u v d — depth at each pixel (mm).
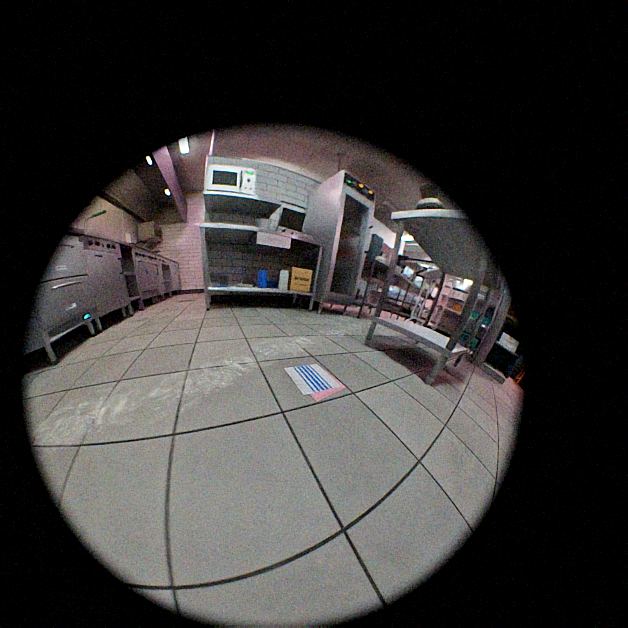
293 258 1968
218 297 1966
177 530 160
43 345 343
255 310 1642
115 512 145
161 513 174
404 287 2595
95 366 490
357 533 174
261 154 1202
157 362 561
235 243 1608
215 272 1751
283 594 104
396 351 974
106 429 273
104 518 127
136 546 117
